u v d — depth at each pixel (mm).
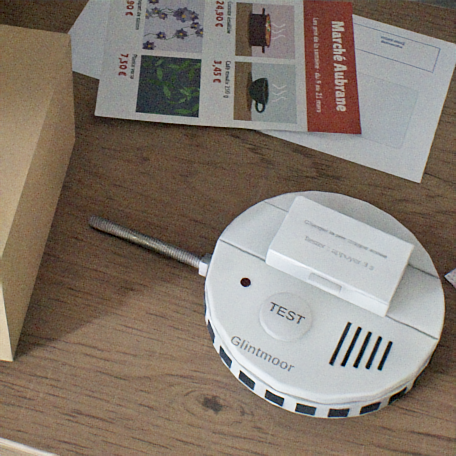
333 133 613
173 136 611
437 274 526
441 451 495
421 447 496
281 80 637
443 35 668
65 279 550
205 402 508
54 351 523
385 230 542
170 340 528
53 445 493
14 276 494
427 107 628
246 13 673
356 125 613
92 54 649
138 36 658
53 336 529
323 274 510
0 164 491
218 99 626
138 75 637
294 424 502
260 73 640
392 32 667
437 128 619
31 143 499
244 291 518
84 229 569
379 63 649
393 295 512
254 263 528
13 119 508
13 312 504
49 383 513
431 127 618
